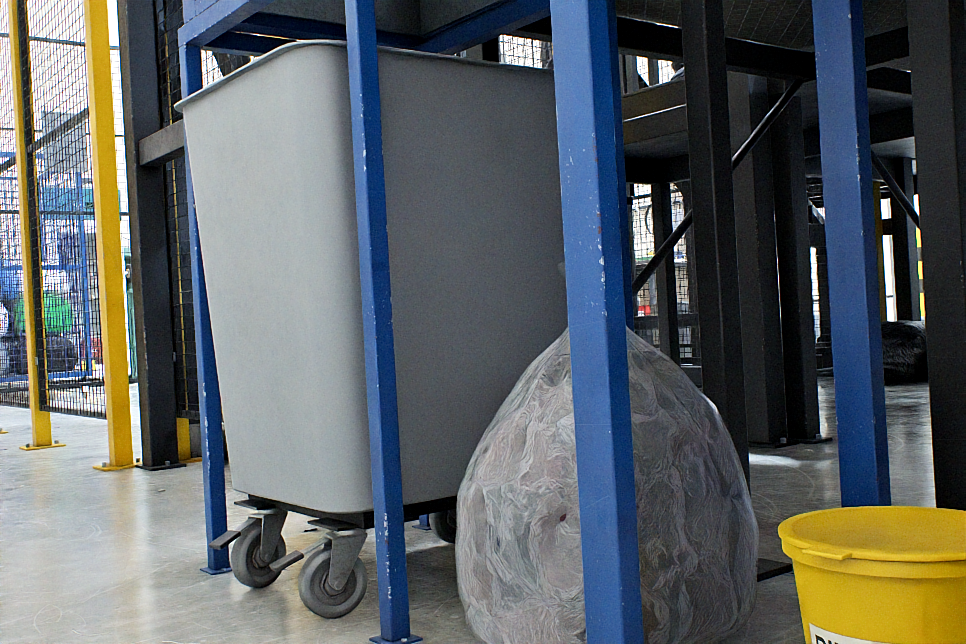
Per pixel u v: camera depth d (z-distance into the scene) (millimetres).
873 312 1266
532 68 1573
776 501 2134
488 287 1546
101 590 1703
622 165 1609
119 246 3331
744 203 2961
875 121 4036
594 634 1016
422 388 1476
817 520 1005
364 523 1432
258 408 1576
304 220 1402
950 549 862
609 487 990
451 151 1499
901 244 5385
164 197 3351
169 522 2291
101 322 3342
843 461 1294
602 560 1002
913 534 924
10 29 4102
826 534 943
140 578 1772
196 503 2529
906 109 3932
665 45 2530
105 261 3302
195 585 1700
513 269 1575
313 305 1408
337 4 1897
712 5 1606
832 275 1295
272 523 1667
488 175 1542
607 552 996
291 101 1396
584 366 1011
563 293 1641
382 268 1332
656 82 4965
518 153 1577
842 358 1289
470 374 1528
